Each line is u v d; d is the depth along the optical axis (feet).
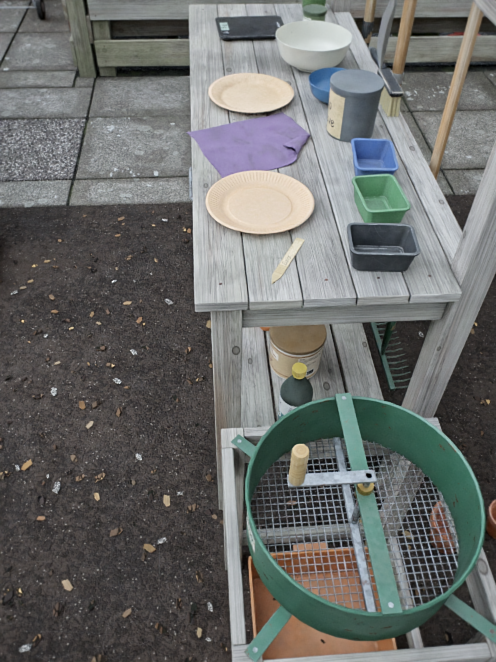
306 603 2.855
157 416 6.358
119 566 5.268
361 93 4.470
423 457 3.584
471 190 9.369
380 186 4.200
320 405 3.512
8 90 11.367
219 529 5.517
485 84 11.929
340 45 5.774
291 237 3.976
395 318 3.934
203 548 5.392
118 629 4.916
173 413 6.388
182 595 5.110
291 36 5.827
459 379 6.778
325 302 3.588
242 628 3.036
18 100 11.102
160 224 8.630
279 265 3.747
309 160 4.603
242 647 2.976
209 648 4.831
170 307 7.479
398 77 5.733
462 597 5.141
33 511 5.603
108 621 4.957
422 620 2.974
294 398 4.605
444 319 3.931
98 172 9.511
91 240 8.352
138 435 6.193
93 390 6.577
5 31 13.285
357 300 3.604
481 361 6.967
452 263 3.764
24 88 11.435
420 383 4.437
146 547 5.367
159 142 10.171
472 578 3.344
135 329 7.212
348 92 4.485
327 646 4.843
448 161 9.924
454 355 4.166
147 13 11.071
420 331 7.247
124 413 6.377
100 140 10.179
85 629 4.911
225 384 4.213
